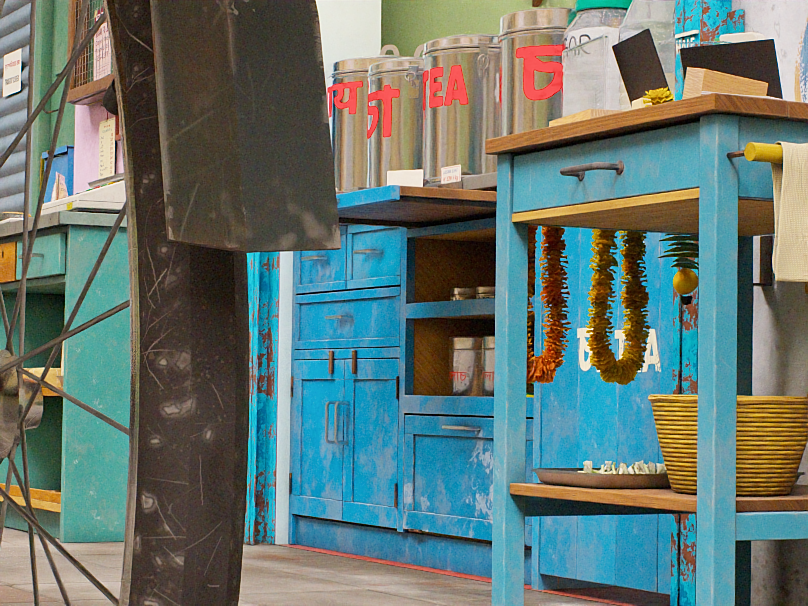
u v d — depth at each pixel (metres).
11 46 7.377
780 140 2.577
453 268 4.413
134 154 0.701
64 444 4.779
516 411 2.961
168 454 0.677
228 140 0.665
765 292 3.205
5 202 7.366
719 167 2.524
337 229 0.666
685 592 3.257
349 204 3.883
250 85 0.674
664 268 3.465
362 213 4.128
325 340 4.698
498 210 2.991
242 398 0.689
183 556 0.676
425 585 3.855
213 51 0.671
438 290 4.394
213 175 0.656
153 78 0.700
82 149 6.196
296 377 4.832
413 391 4.357
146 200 0.691
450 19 5.437
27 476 0.956
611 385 3.596
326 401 4.693
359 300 4.560
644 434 3.500
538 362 3.039
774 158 2.493
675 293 3.310
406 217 4.206
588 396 3.661
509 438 2.954
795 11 3.162
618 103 3.748
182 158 0.650
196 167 0.652
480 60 4.172
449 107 4.190
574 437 3.697
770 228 3.008
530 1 5.556
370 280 4.504
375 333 4.484
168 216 0.639
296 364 4.835
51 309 5.446
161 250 0.685
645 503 2.643
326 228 0.666
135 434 0.693
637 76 2.840
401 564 4.313
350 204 3.879
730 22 3.291
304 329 4.814
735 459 2.520
